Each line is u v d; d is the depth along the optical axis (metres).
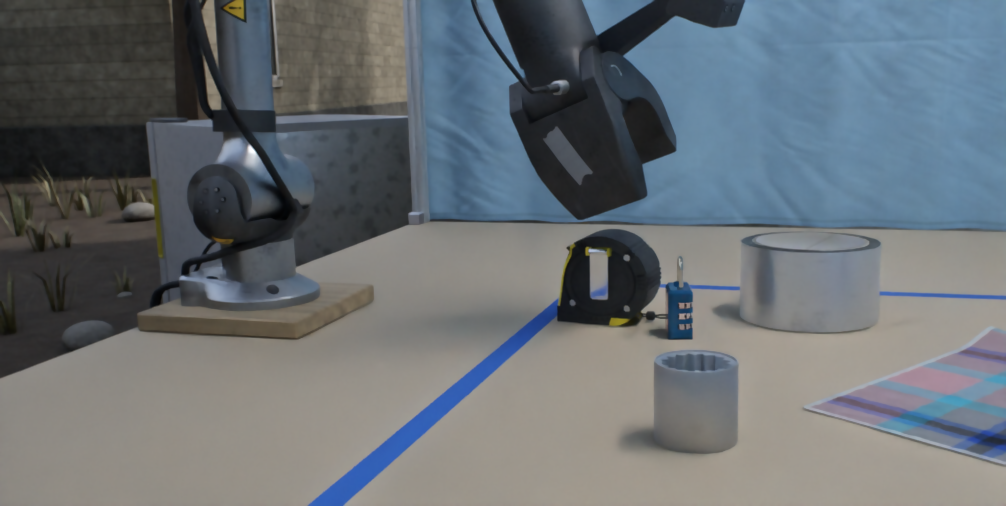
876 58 1.324
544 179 0.786
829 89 1.335
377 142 2.236
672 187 1.421
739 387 0.682
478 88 1.480
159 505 0.513
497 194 1.504
